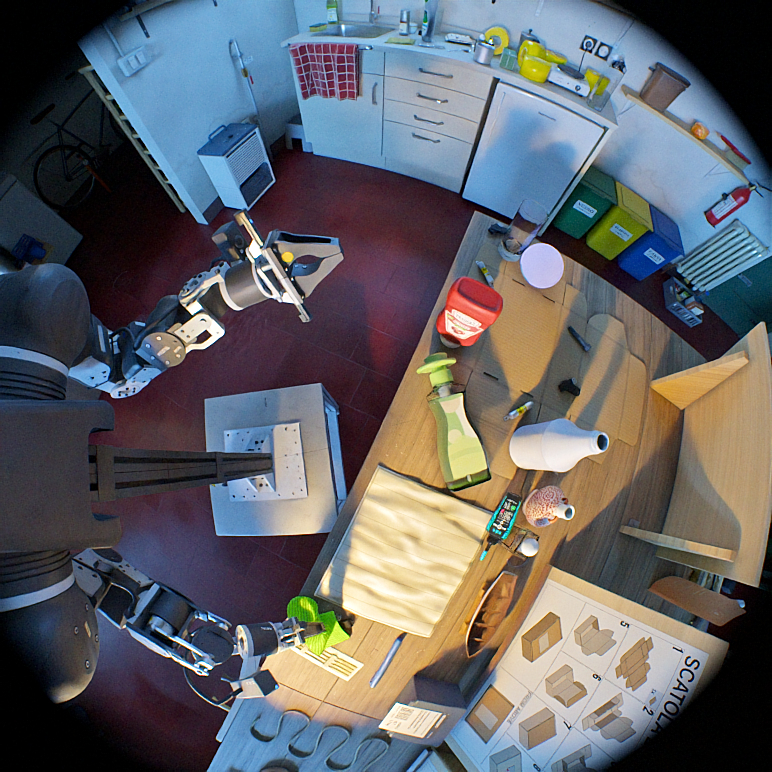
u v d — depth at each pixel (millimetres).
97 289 1519
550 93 743
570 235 1602
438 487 486
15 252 1045
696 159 807
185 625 271
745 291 1158
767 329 1186
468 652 385
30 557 107
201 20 645
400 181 1677
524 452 435
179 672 945
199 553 1145
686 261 1326
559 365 536
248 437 817
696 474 379
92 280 1543
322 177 1691
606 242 1457
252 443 800
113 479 233
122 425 1291
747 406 268
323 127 1446
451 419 459
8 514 96
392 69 945
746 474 236
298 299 334
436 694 340
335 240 299
